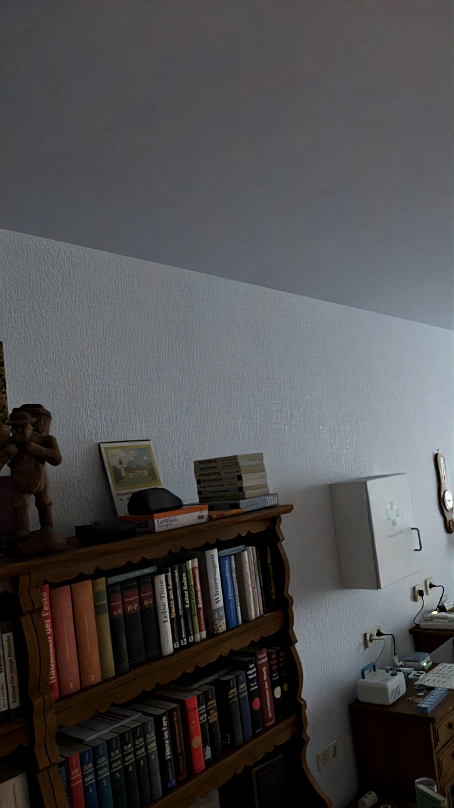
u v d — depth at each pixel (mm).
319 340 2954
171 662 1562
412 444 3529
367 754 2582
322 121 1405
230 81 1215
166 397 2143
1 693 1239
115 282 2053
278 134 1439
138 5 982
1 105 1196
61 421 1810
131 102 1244
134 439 2006
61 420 1811
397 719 2498
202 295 2371
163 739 1523
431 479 3647
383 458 3243
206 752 1620
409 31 1123
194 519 1679
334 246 2271
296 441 2679
